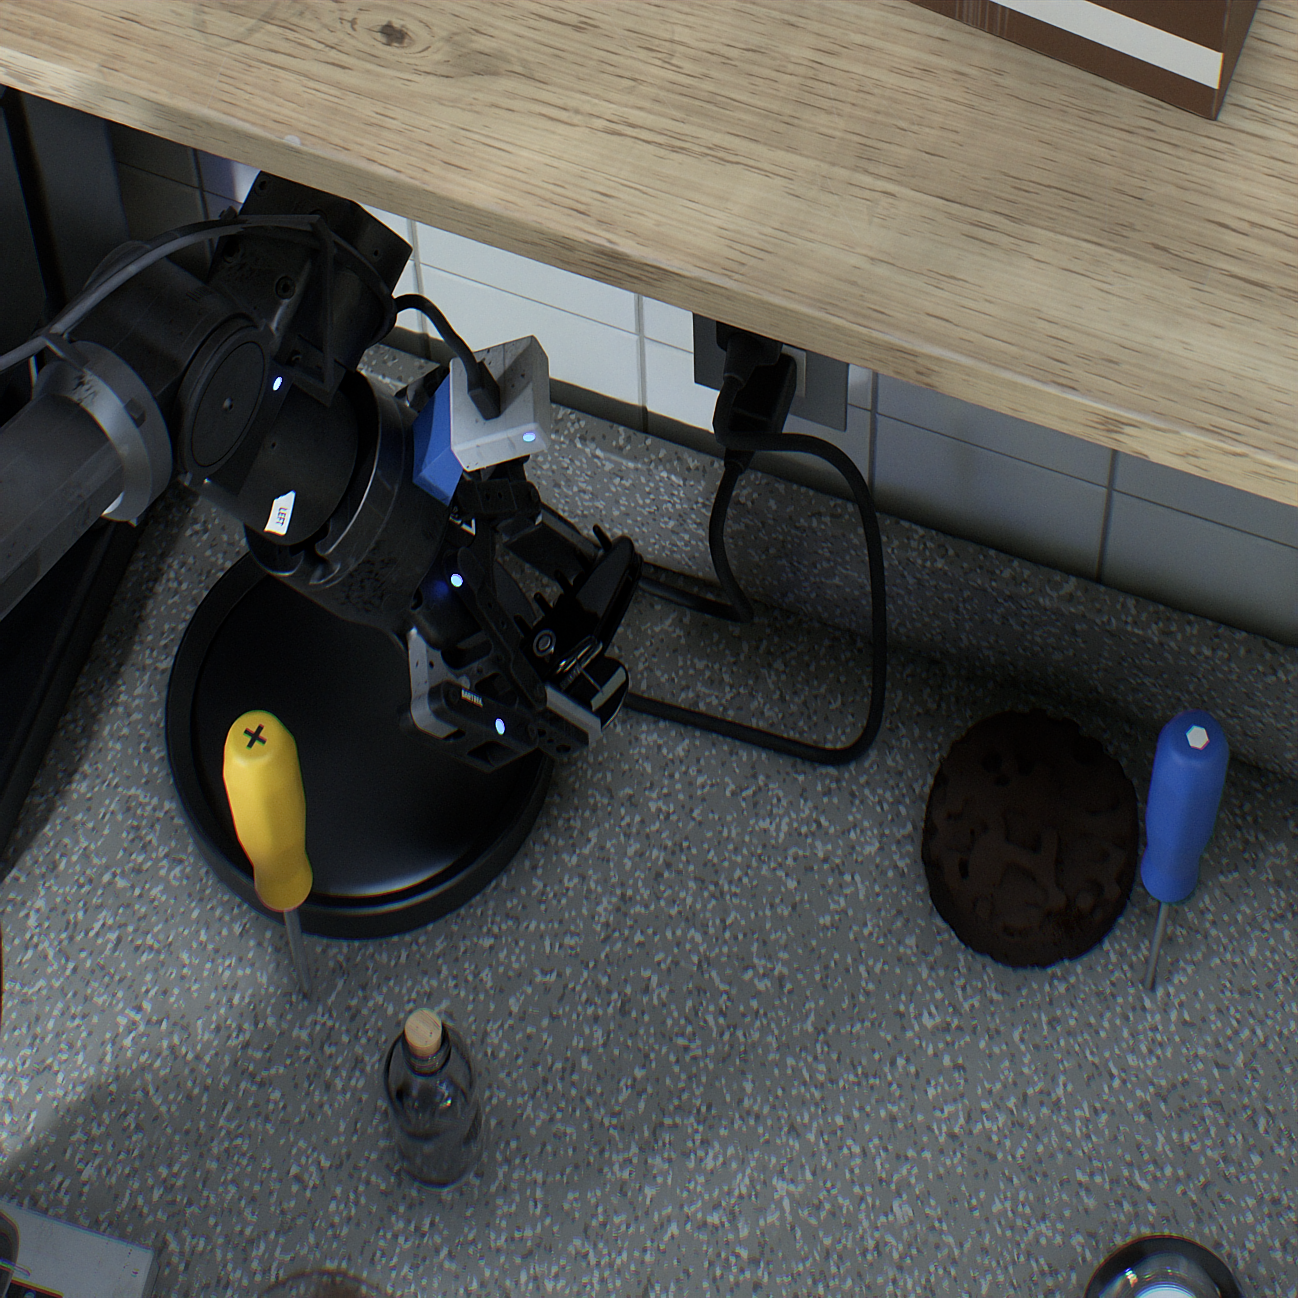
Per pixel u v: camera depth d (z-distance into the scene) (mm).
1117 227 1097
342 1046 1498
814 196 1106
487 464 1316
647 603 1619
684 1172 1463
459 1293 1434
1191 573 1532
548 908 1533
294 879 1425
